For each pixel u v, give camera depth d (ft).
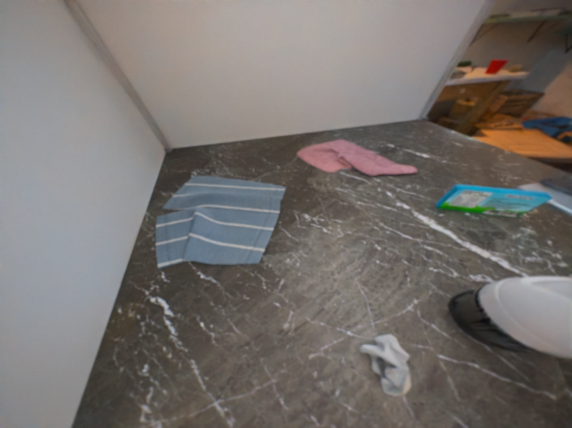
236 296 1.023
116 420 0.705
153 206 1.618
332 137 2.518
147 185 1.724
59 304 0.774
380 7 1.743
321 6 1.661
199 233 1.268
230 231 1.353
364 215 1.430
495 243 1.198
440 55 2.186
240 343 0.865
